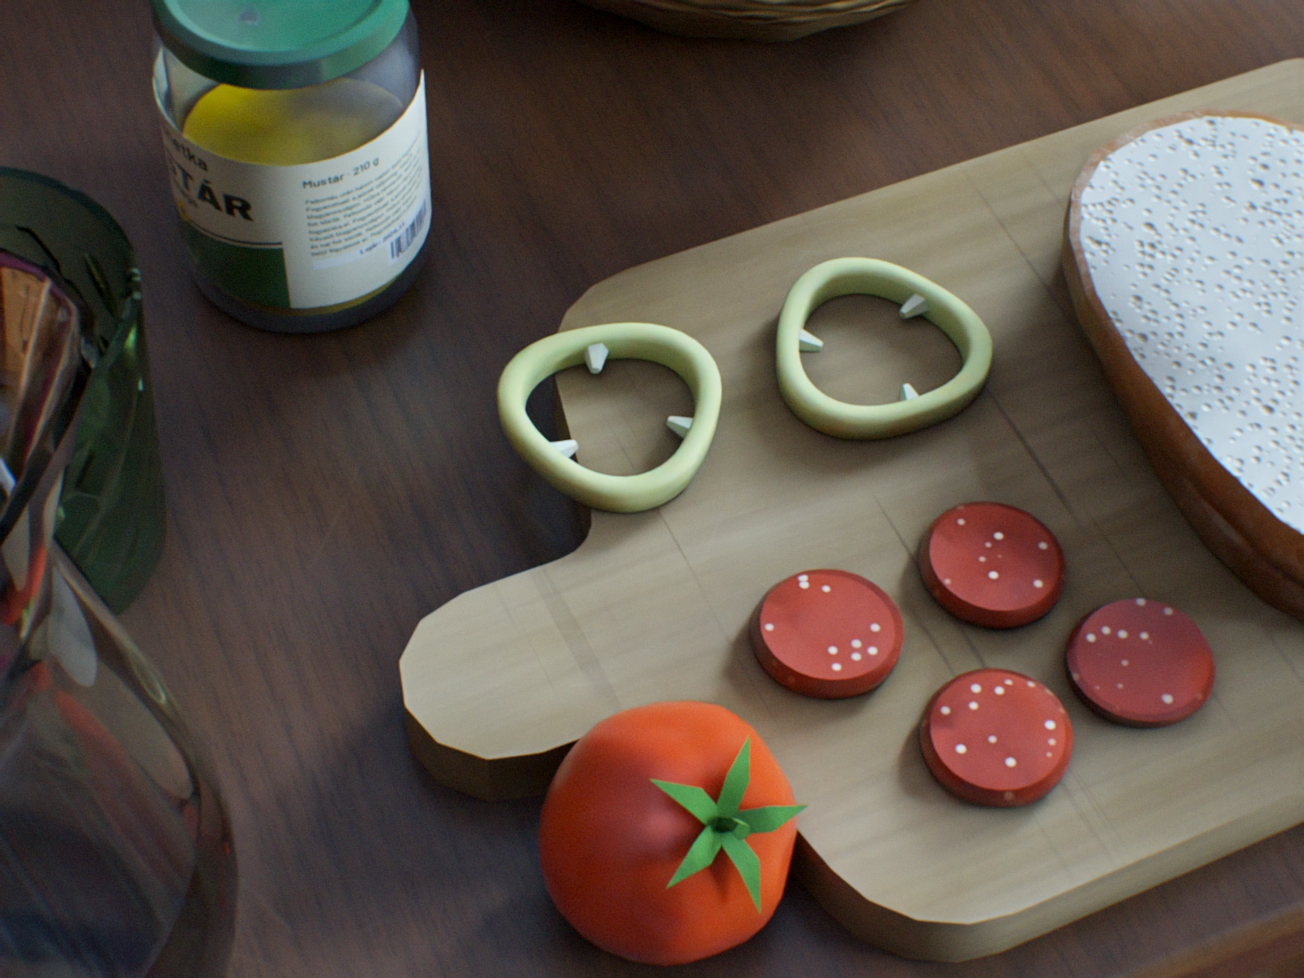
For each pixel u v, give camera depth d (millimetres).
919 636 525
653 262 589
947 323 575
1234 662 524
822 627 519
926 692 517
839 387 567
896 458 555
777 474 551
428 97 647
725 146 639
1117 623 521
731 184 631
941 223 600
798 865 505
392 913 501
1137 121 625
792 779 503
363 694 533
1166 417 533
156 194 623
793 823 484
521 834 513
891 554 538
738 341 575
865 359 573
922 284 577
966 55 664
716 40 664
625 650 521
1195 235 562
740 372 569
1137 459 557
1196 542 543
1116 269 555
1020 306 584
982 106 652
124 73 650
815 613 521
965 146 642
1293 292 552
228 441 575
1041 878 490
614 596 529
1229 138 581
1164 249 560
